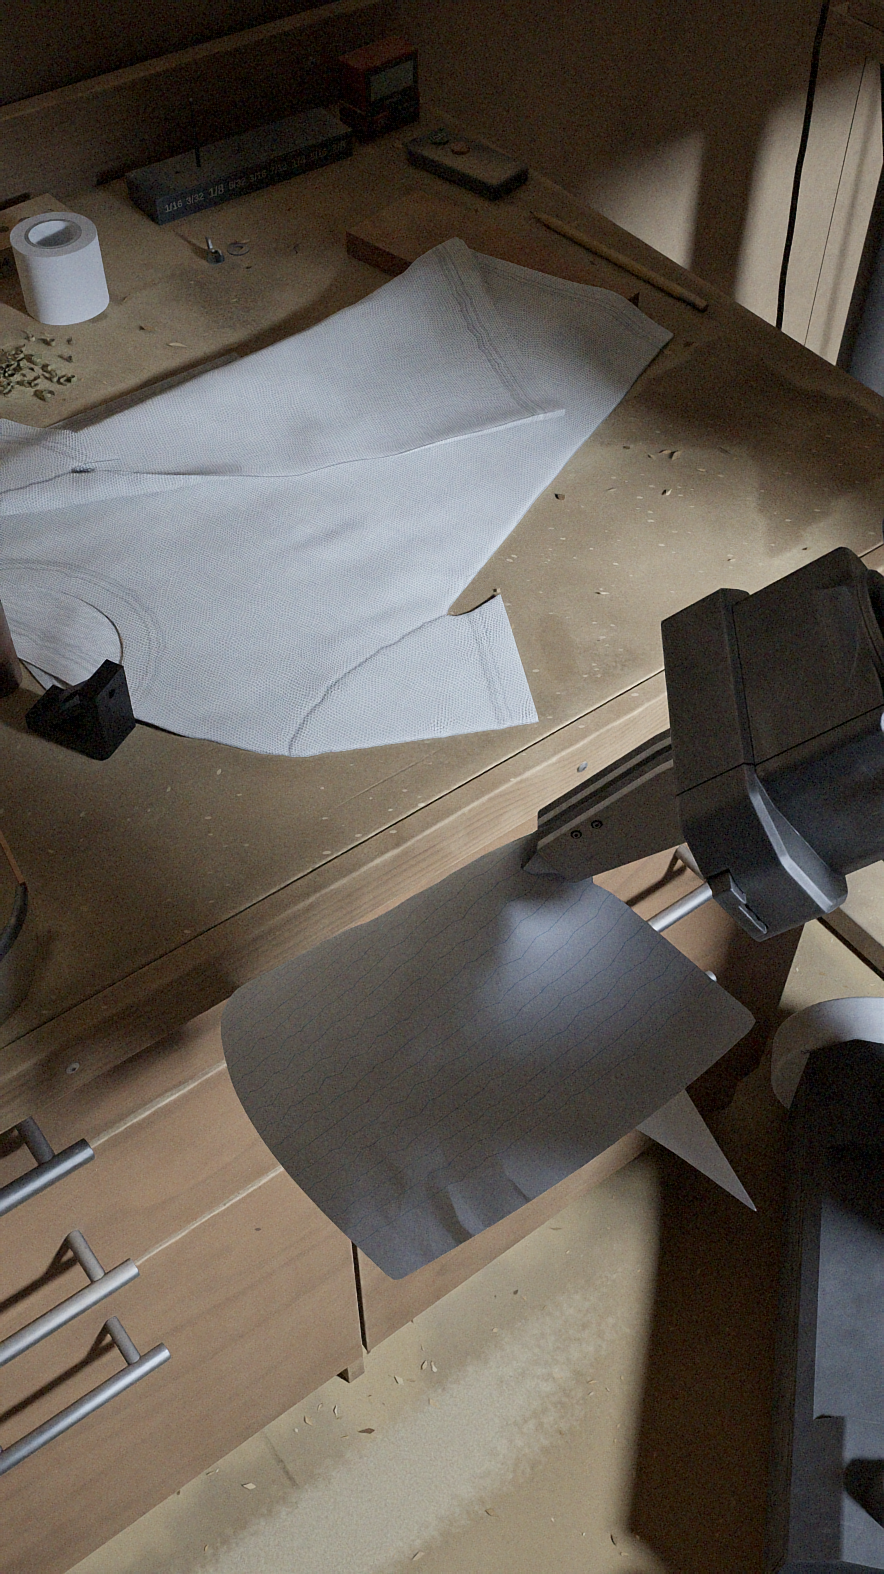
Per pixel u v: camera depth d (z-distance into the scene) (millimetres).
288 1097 593
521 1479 1368
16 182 1100
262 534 884
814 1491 1179
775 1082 1529
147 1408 1112
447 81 1309
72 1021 679
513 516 895
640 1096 515
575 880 494
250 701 799
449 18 1270
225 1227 999
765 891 416
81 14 1079
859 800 413
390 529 886
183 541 880
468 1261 1347
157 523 890
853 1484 1165
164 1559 1326
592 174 1485
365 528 885
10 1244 844
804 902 418
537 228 1105
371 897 754
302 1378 1276
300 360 979
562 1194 1390
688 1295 1476
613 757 816
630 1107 517
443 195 1134
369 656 821
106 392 978
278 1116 600
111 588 855
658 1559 1326
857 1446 1183
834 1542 1143
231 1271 1049
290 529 887
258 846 742
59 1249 881
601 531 891
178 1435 1184
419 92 1190
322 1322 1221
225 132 1179
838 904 430
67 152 1110
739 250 1698
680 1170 1560
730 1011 500
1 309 1037
